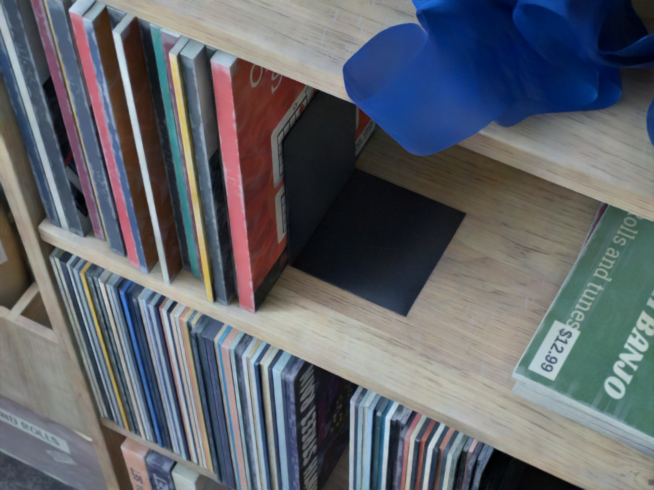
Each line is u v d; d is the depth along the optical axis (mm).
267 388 1165
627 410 1017
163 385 1299
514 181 1181
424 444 1095
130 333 1244
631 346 1049
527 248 1141
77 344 1330
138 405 1374
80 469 1802
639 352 1046
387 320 1101
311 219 1131
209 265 1065
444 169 1190
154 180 1008
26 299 1517
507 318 1101
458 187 1178
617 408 1018
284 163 1013
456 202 1169
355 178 1182
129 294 1177
